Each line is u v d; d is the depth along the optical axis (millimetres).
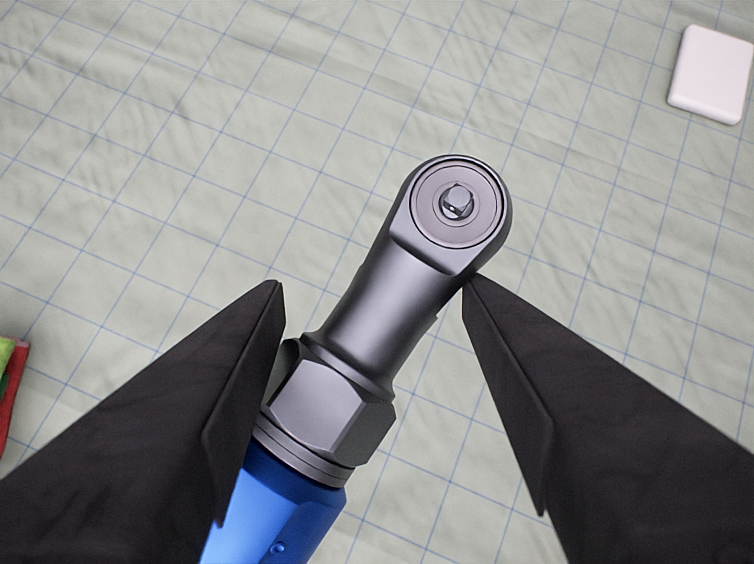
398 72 516
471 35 534
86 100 490
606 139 504
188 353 110
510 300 135
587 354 104
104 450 79
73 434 83
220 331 121
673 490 67
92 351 420
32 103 487
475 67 522
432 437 411
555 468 83
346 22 532
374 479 400
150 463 76
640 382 94
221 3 532
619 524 65
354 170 481
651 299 455
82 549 61
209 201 465
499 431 415
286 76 509
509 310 128
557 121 507
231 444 97
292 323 434
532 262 461
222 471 91
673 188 490
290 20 530
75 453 78
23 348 411
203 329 122
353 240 460
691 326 449
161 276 442
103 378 414
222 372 103
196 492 80
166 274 442
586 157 496
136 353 421
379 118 499
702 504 65
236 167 476
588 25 545
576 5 553
